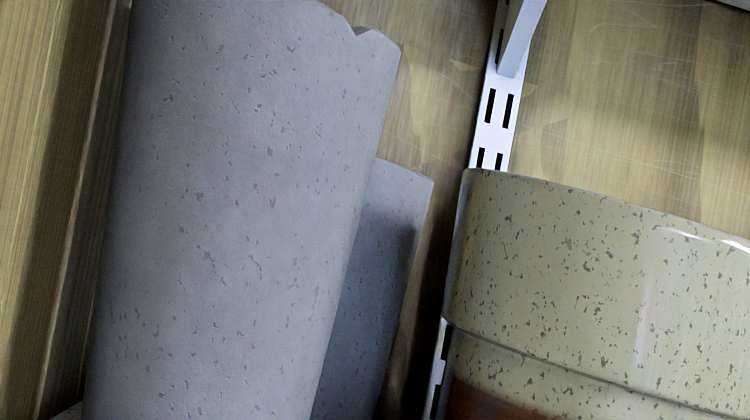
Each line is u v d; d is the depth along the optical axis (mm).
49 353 542
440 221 760
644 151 762
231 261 456
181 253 456
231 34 451
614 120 762
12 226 449
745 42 764
